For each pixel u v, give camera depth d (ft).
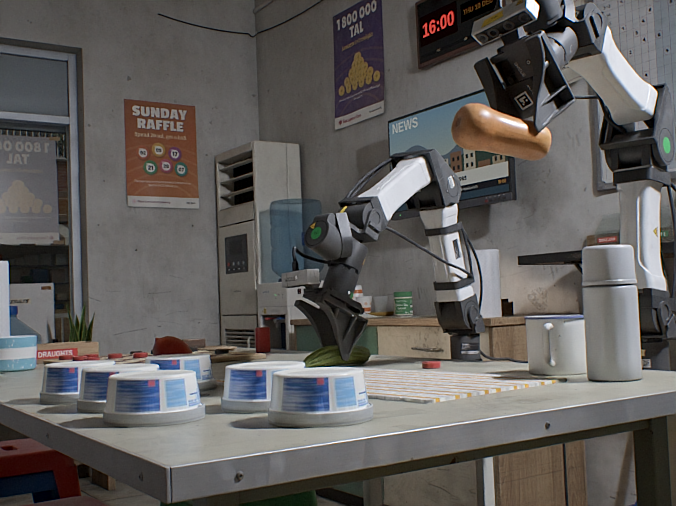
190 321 15.219
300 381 2.539
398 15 12.505
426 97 11.968
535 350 3.846
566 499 5.778
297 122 15.014
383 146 12.844
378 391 3.301
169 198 15.097
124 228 14.640
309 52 14.651
